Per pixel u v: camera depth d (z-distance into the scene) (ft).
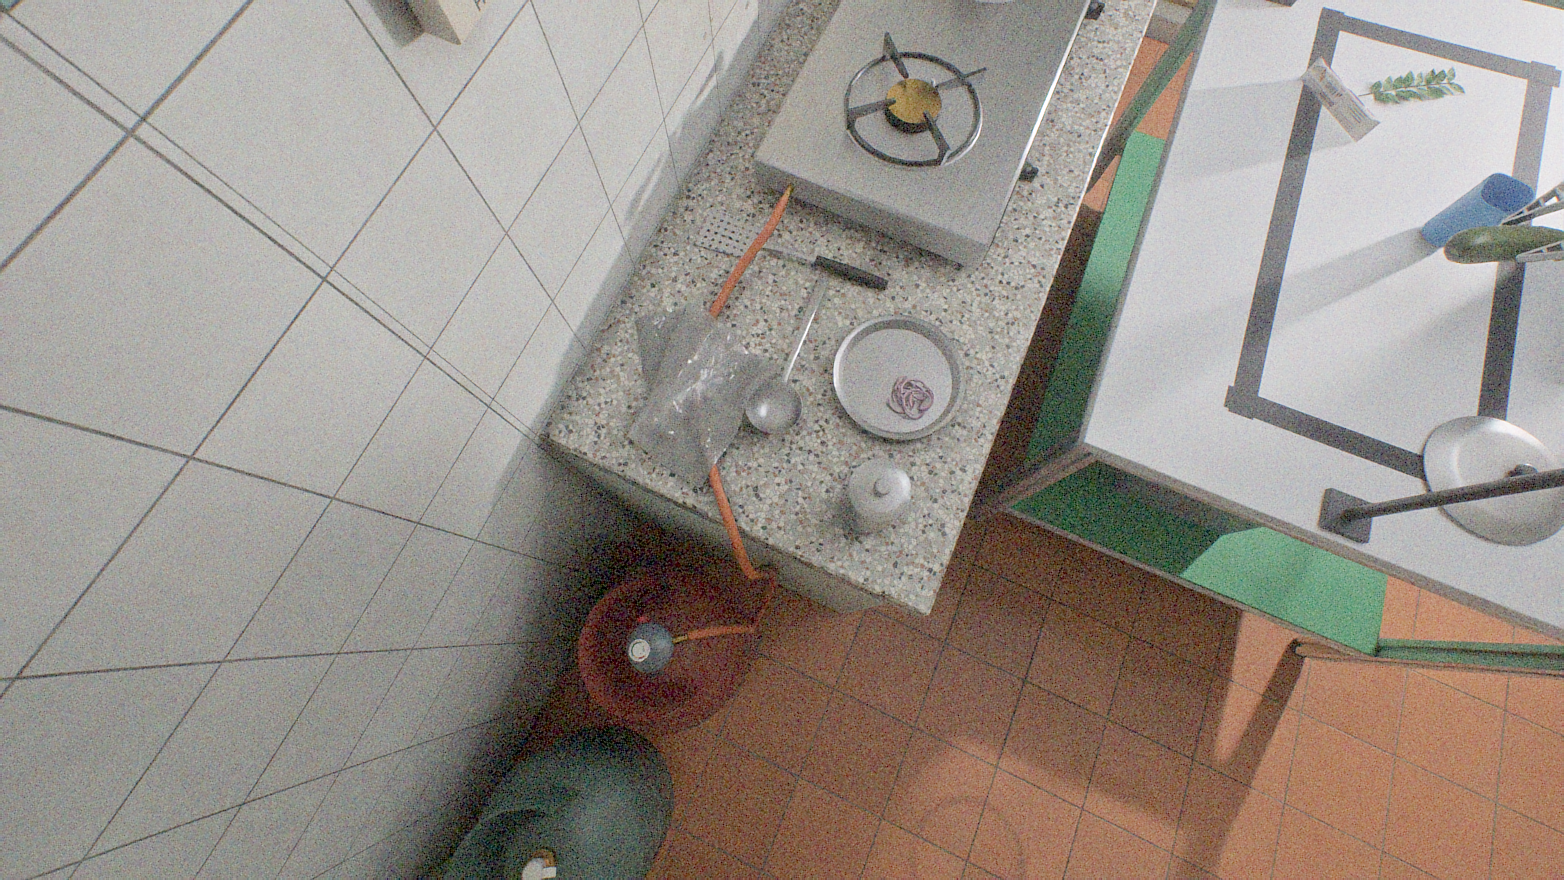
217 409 1.521
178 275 1.329
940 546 2.975
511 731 4.509
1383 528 3.112
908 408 3.147
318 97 1.443
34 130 1.063
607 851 3.518
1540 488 2.356
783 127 3.265
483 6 1.624
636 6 2.415
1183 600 5.293
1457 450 3.149
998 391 3.187
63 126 1.091
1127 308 3.418
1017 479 4.253
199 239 1.337
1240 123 3.755
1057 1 3.516
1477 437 3.165
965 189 3.177
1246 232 3.555
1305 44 3.916
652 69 2.702
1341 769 4.968
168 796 1.884
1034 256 3.399
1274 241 3.540
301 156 1.460
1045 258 3.397
